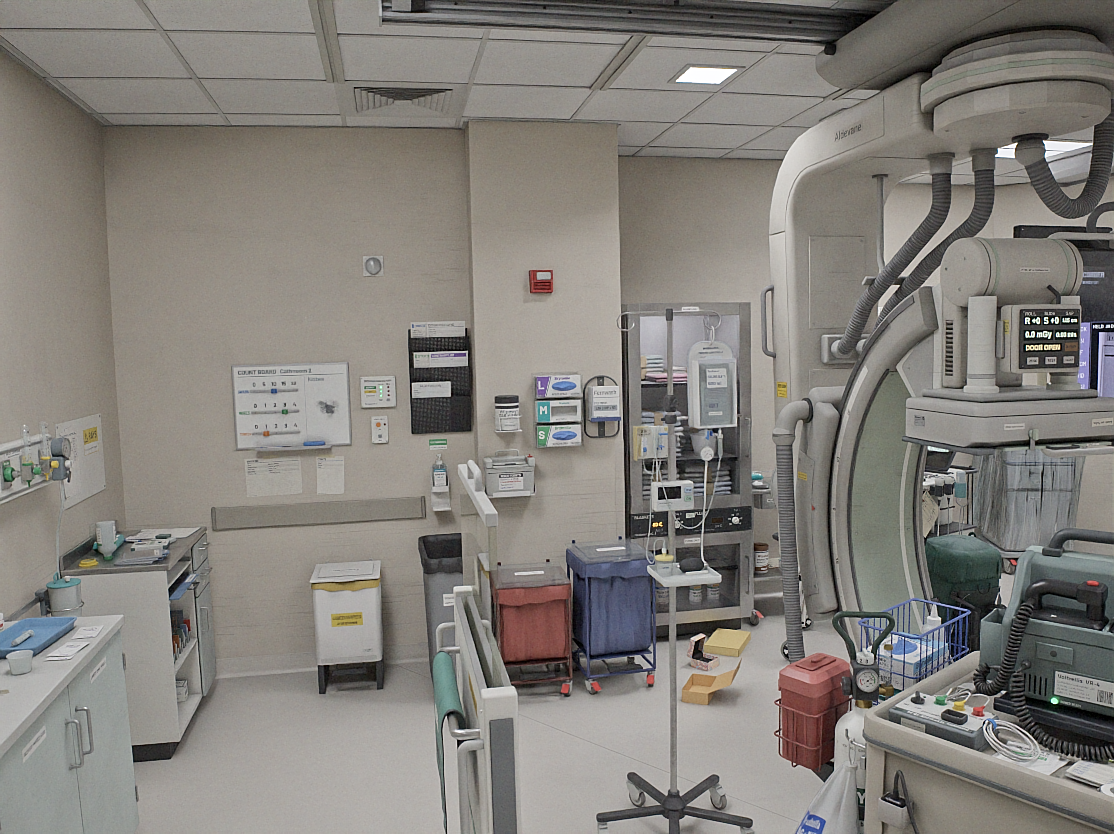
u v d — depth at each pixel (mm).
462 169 4760
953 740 1453
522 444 4752
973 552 3990
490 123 4573
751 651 4957
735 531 5144
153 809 3351
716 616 5166
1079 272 2804
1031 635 1497
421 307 4780
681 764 3659
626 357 4959
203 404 4597
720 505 5110
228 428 4633
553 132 4642
